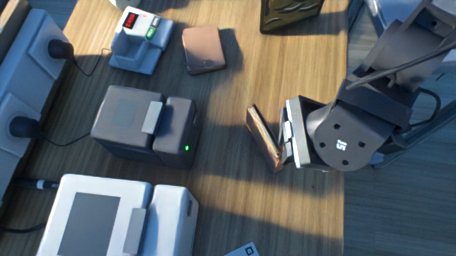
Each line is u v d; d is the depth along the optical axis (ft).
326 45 2.232
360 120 0.960
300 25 2.313
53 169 1.947
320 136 1.057
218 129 2.007
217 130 2.005
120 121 1.639
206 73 2.181
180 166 1.814
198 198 1.837
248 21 2.349
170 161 1.752
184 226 1.406
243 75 2.161
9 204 1.870
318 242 1.713
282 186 1.844
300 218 1.767
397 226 4.579
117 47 2.058
